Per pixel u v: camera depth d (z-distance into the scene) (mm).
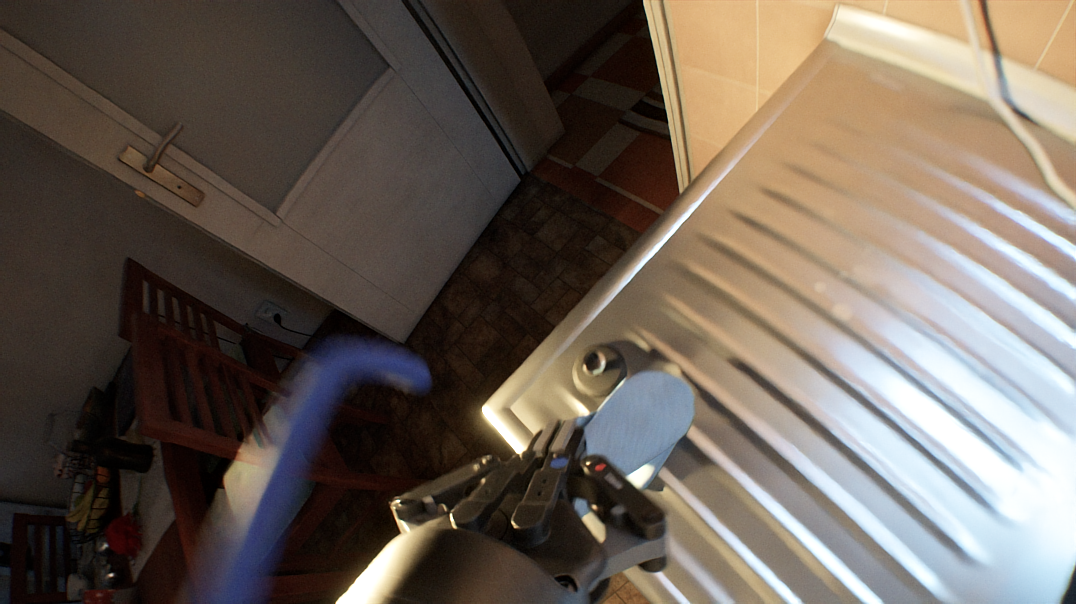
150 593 789
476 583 105
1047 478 178
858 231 285
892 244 270
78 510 924
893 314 259
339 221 1182
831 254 292
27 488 1302
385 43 973
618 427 274
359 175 1147
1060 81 189
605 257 1350
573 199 1481
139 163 730
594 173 1474
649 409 294
